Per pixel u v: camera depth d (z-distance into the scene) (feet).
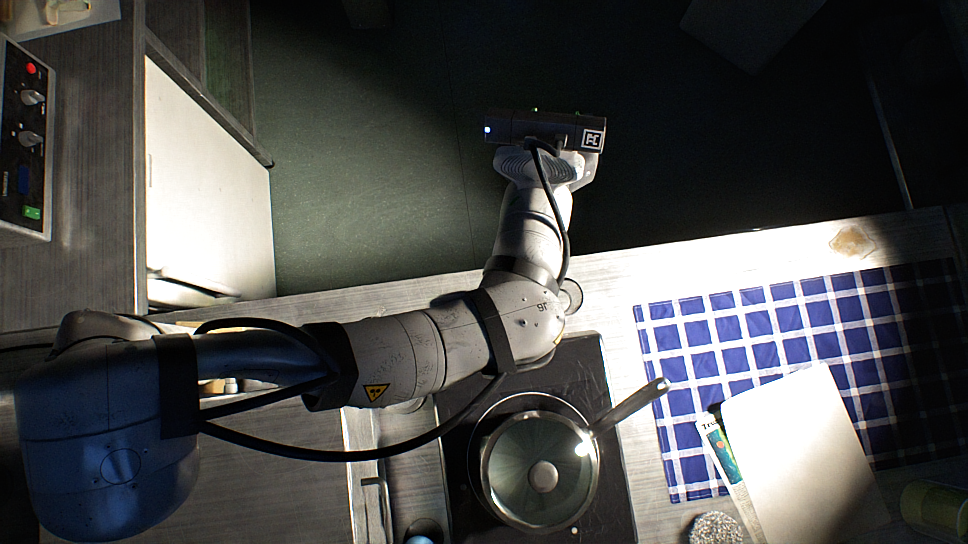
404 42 6.858
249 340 1.200
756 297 3.246
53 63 3.564
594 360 2.968
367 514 2.456
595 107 6.680
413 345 1.389
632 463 3.064
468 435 2.891
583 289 3.260
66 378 0.979
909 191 5.780
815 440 3.078
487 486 2.533
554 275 1.806
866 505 3.010
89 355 1.041
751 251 3.304
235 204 5.266
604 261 3.293
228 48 6.123
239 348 1.167
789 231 3.329
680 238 6.353
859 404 3.121
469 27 6.899
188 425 1.053
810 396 3.127
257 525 2.166
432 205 6.435
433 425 3.107
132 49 3.582
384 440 3.091
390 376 1.344
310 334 1.291
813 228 3.332
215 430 1.066
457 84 6.742
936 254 3.299
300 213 6.418
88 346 1.568
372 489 2.628
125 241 3.322
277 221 6.400
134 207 3.367
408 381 1.376
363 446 2.571
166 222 3.965
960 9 4.969
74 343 1.669
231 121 5.367
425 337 1.415
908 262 3.289
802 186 6.478
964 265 3.292
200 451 2.222
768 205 6.431
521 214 1.842
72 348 1.610
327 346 1.272
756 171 6.515
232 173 5.292
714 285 3.263
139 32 3.671
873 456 3.063
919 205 5.749
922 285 3.258
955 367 3.160
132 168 3.415
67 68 3.556
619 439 2.902
